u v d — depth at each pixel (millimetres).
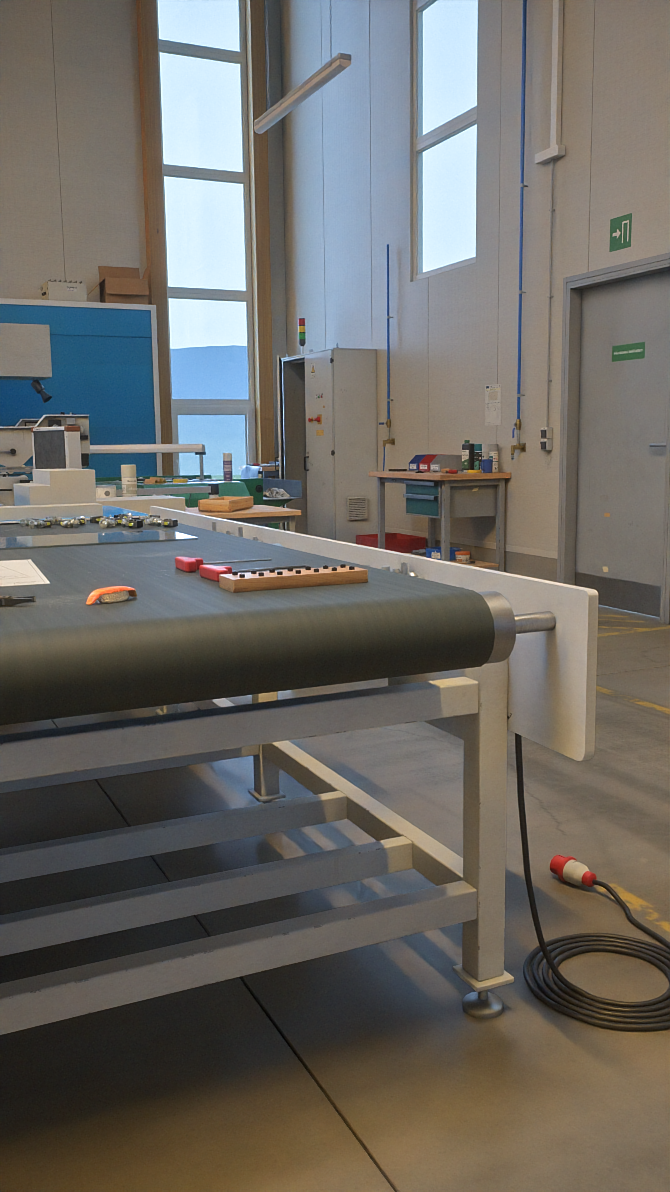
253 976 2115
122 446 7533
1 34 9386
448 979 2093
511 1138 1615
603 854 2712
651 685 4556
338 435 9049
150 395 9769
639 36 5902
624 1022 1919
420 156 8323
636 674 4772
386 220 8764
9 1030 1569
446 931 2298
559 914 2373
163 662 1401
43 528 3046
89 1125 1660
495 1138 1616
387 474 7822
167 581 1832
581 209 6471
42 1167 1565
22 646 1338
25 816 3047
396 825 2237
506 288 7261
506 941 2249
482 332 7576
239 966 1723
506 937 2267
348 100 9233
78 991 1608
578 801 3110
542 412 6992
